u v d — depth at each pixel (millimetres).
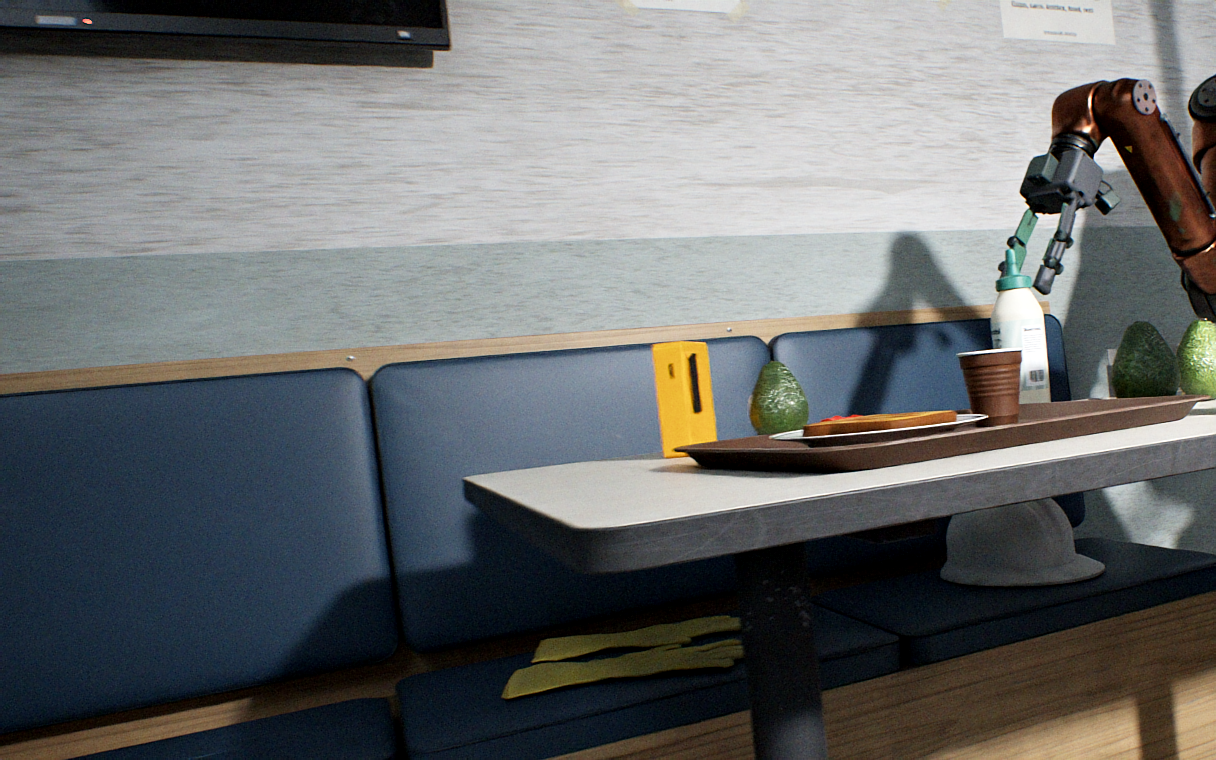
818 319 1786
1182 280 1506
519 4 1563
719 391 1657
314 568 1376
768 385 1118
